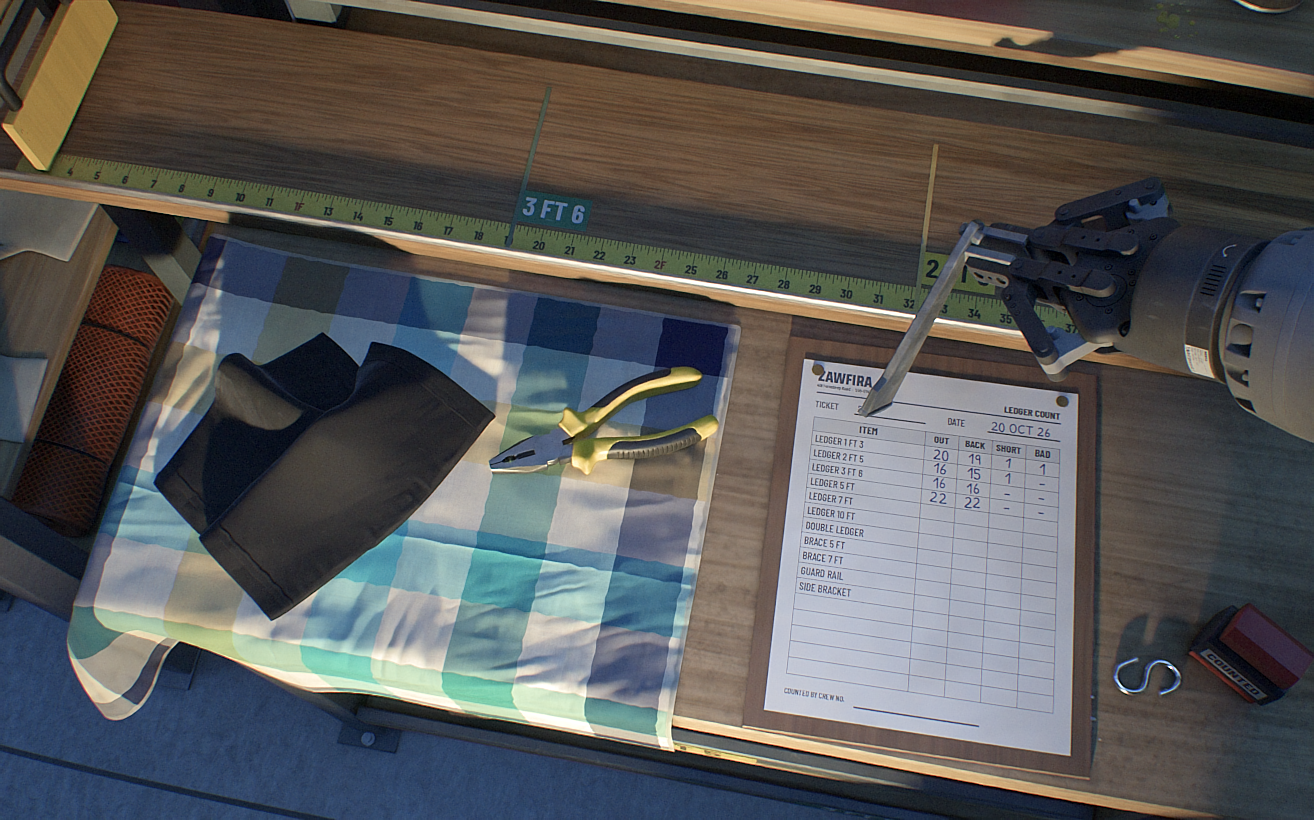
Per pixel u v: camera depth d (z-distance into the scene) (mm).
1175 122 959
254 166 1022
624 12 1132
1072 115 1062
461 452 941
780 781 1475
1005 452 938
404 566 910
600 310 992
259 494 910
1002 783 864
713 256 986
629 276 981
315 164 1023
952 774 868
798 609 892
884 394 764
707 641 888
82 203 1428
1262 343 556
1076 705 865
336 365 970
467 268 1009
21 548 1221
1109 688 873
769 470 939
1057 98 961
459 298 997
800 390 959
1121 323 635
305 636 889
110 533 920
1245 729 861
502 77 1056
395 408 941
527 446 924
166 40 1074
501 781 1621
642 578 905
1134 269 648
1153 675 877
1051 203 1003
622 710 870
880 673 874
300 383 965
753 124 1035
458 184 1014
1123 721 864
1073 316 657
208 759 1635
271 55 1066
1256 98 1079
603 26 989
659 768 1452
